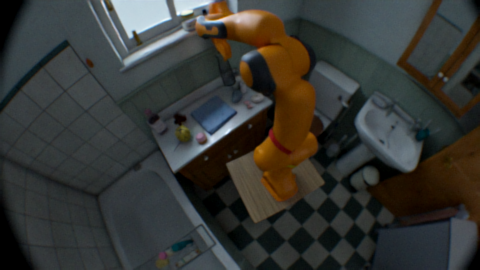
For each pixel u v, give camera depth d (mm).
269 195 820
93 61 489
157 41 711
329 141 1752
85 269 417
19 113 296
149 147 1061
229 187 1519
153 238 1101
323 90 1279
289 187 768
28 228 257
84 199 759
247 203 801
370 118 1039
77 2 299
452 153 539
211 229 951
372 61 933
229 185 1530
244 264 907
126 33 593
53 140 491
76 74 453
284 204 791
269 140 529
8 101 234
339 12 911
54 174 560
